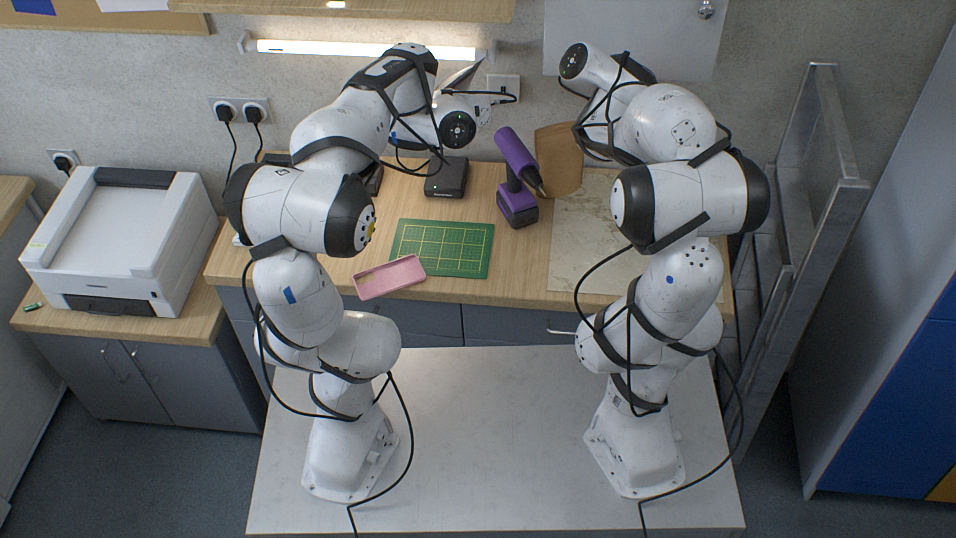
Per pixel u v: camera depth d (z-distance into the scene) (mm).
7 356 2429
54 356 2370
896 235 1896
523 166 1808
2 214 2317
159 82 2098
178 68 2054
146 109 2177
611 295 1834
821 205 2135
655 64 1689
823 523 2389
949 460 2126
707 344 1357
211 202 2437
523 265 1902
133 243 2146
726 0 1558
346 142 1134
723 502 1531
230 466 2590
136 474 2585
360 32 1901
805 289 1729
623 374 1452
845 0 1686
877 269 1996
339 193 1100
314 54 1967
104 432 2689
